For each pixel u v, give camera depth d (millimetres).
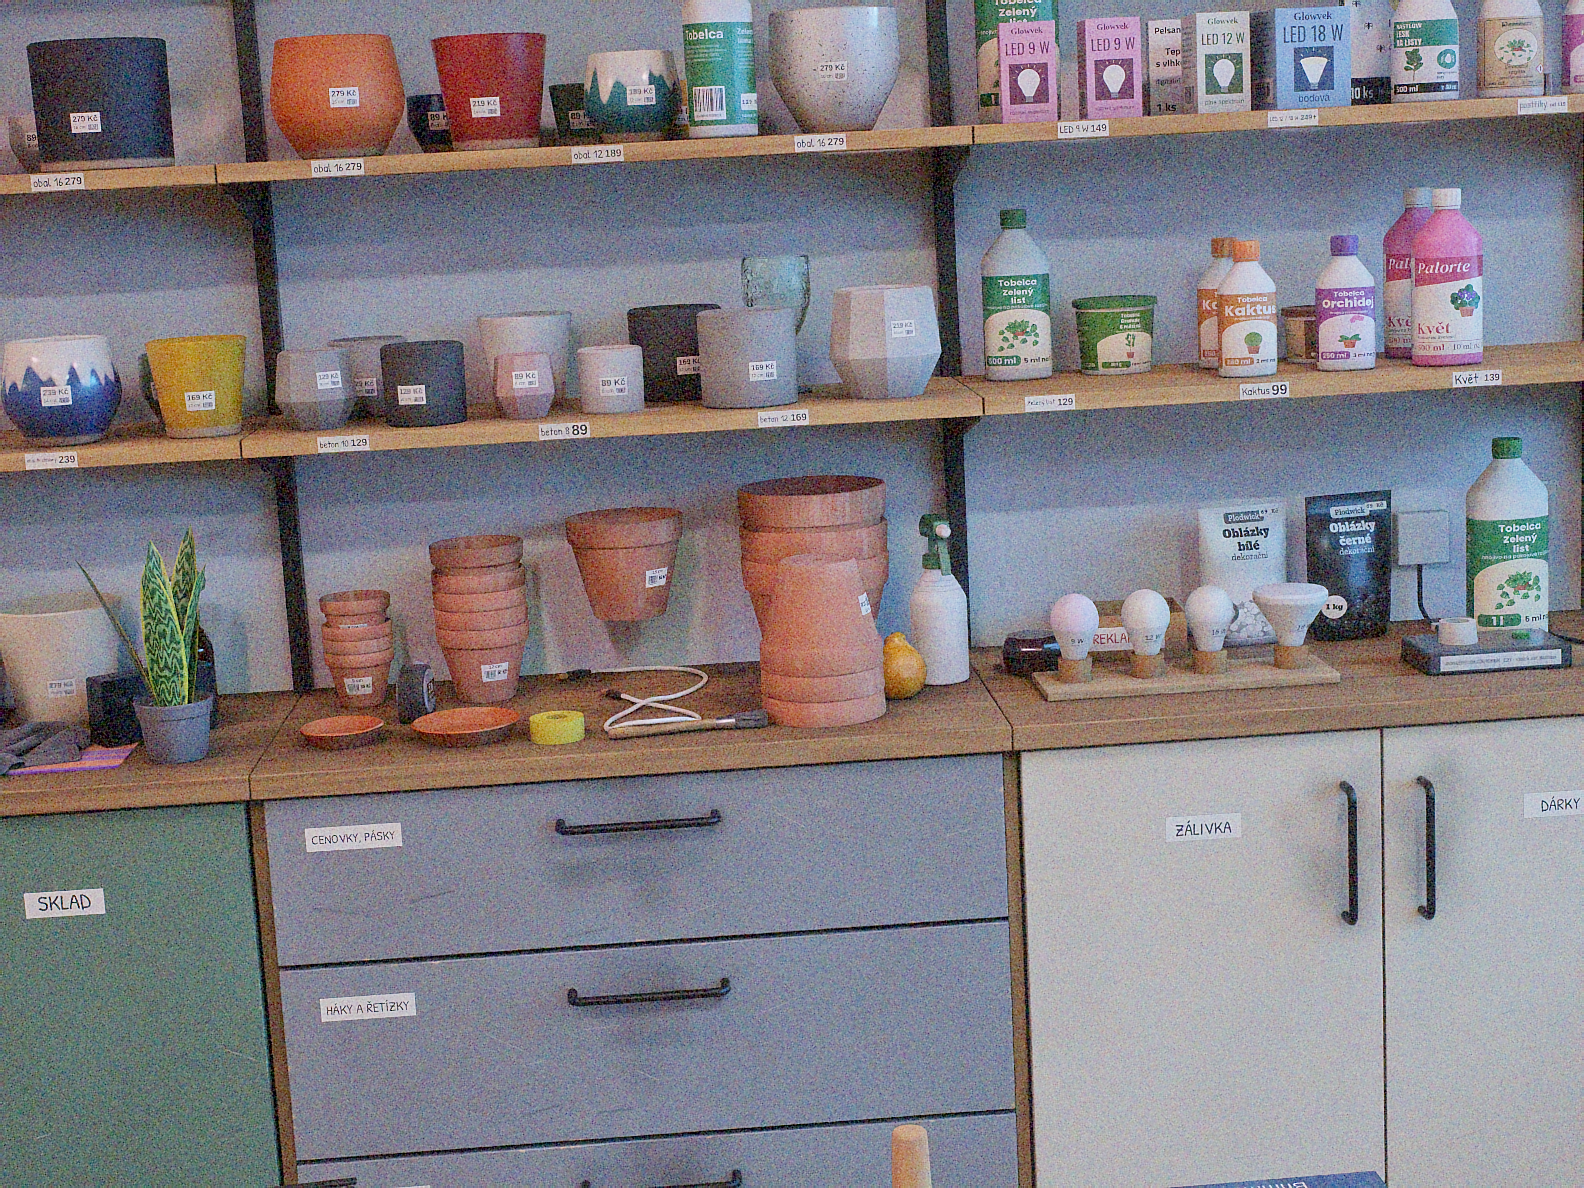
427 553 3201
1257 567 3160
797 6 3111
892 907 2843
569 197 3134
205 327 3134
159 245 3112
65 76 2795
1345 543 3160
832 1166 2893
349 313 3142
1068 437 3227
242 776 2758
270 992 2835
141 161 2833
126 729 2922
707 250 3156
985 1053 2880
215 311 3131
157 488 3165
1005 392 2925
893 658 2947
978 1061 2882
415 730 2858
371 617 3059
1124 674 2989
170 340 2937
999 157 3159
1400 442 3256
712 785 2804
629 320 3046
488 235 3136
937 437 3216
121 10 3061
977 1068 2883
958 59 3135
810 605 2835
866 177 3153
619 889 2819
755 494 3008
